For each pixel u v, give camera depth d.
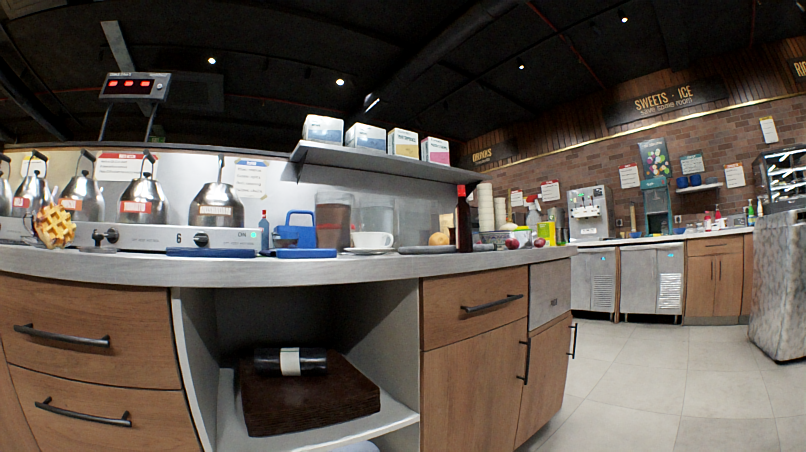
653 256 1.957
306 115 3.976
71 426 0.136
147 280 0.295
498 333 0.728
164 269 0.314
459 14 1.773
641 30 1.651
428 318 0.596
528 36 2.227
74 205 0.360
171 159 0.806
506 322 0.751
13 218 0.182
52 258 0.186
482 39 2.370
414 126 4.596
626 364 1.349
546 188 3.805
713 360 0.866
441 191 1.524
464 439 0.628
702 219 1.873
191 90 2.364
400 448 0.636
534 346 0.837
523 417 0.795
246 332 0.908
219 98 2.677
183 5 1.345
